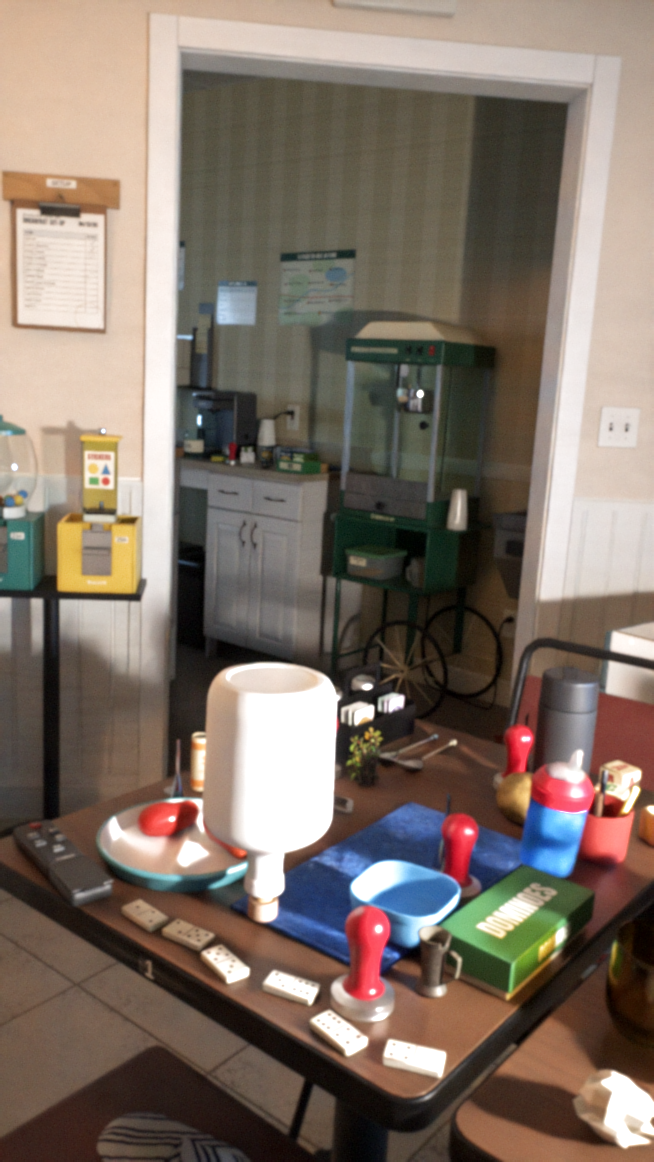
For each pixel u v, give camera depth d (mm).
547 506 2832
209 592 4471
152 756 2859
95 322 2577
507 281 3864
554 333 2804
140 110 2511
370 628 4508
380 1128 1299
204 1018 2028
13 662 2772
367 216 4236
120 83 2493
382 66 2546
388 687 1588
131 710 2826
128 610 2773
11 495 2505
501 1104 780
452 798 1345
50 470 2675
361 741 1356
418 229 4086
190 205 4883
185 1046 1942
